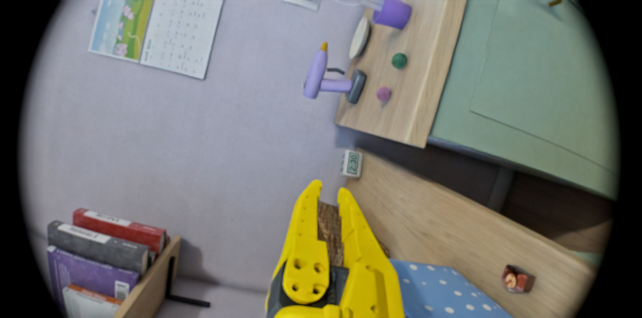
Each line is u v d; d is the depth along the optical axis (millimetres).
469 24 390
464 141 424
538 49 413
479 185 1099
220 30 853
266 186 971
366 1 900
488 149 434
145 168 899
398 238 551
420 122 395
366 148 998
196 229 964
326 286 116
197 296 917
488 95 414
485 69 406
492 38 398
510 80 415
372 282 124
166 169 910
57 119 820
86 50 796
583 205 771
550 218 888
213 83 881
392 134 447
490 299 291
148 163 897
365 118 610
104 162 873
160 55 835
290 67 907
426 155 1038
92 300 580
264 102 916
